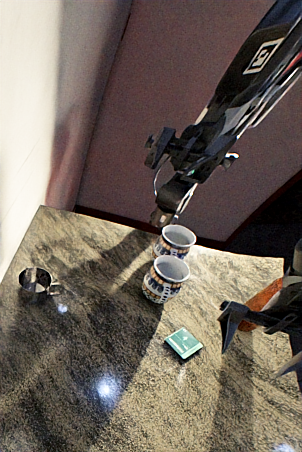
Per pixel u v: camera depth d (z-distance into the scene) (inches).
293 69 34.07
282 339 28.37
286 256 84.53
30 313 29.29
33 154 27.62
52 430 23.61
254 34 22.65
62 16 24.41
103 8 38.16
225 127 25.83
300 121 65.80
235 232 78.77
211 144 25.64
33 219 36.40
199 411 24.60
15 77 18.46
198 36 61.10
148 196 79.00
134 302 30.24
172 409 24.66
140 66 63.41
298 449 23.37
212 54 61.82
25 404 24.62
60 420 24.02
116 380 25.88
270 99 34.02
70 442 23.18
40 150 29.59
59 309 29.60
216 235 81.09
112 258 33.33
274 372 26.59
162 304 30.21
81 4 28.66
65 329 28.43
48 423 23.88
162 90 64.49
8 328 28.36
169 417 24.31
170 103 65.28
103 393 25.26
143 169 74.27
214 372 26.46
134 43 62.30
